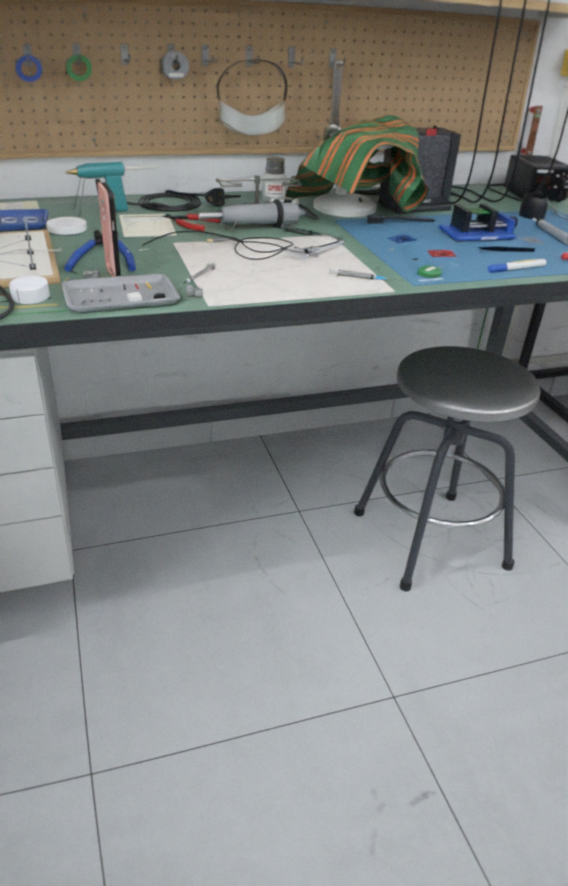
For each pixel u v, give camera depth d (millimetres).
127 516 1821
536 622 1586
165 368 1950
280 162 1603
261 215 1446
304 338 2033
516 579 1698
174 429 2062
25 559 1328
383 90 1685
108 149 1576
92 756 1268
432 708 1386
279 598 1606
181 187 1686
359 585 1653
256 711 1361
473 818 1203
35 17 1386
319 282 1228
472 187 1864
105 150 1575
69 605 1562
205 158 1665
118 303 1077
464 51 1687
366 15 1575
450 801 1228
